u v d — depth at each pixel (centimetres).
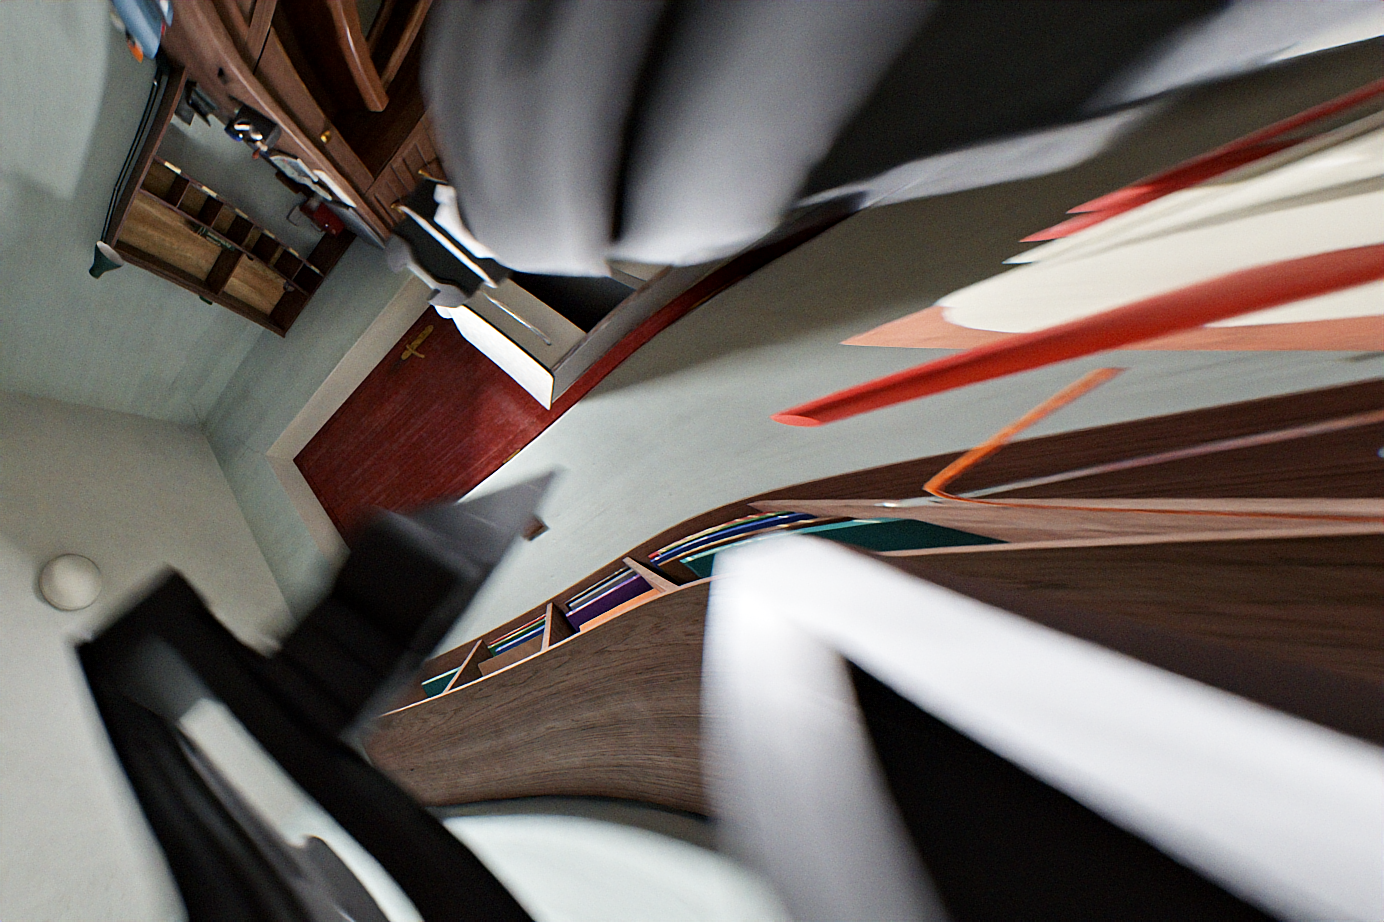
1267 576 31.6
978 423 57.2
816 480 60.6
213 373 225.8
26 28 79.7
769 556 5.2
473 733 66.4
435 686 102.6
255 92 70.7
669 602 44.3
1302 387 52.3
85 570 124.7
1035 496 54.3
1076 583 33.2
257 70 68.5
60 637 109.2
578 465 93.3
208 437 254.0
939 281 59.8
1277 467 51.0
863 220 63.5
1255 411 51.5
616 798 48.3
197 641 5.0
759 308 67.2
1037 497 54.3
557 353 68.7
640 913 38.2
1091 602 33.0
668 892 38.9
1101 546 32.9
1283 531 31.8
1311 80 54.8
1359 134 21.2
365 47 75.4
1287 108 54.9
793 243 78.7
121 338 176.8
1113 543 32.8
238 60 64.9
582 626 70.1
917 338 30.2
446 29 5.9
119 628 5.4
